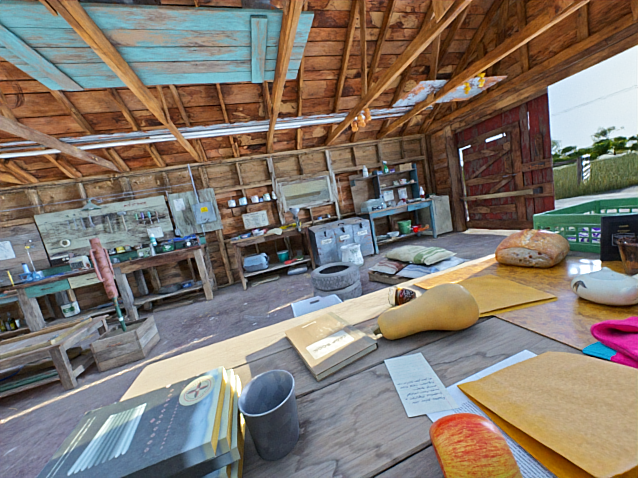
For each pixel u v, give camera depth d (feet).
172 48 5.475
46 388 6.858
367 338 1.691
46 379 6.556
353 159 16.008
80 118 9.840
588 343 1.305
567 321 1.513
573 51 9.305
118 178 12.482
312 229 14.113
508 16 11.314
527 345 1.392
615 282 1.544
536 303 1.773
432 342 1.605
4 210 11.141
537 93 11.015
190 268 13.677
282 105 12.385
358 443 1.025
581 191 23.074
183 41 5.347
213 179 13.935
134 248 13.071
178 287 12.309
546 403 0.941
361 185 16.283
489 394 1.075
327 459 0.986
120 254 12.279
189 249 11.691
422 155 17.747
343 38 10.608
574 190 23.979
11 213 11.530
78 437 0.901
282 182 14.805
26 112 9.299
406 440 0.998
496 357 1.348
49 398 6.321
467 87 9.887
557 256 2.265
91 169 12.080
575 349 1.295
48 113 9.542
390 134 16.848
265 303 10.115
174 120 11.306
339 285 8.186
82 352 7.617
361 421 1.124
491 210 14.357
